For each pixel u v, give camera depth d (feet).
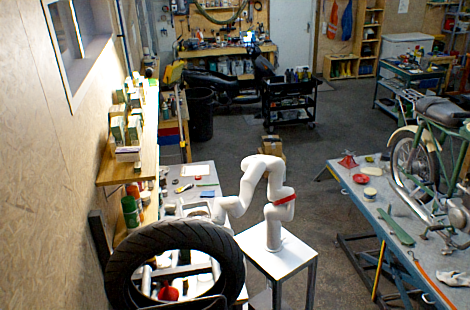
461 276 7.139
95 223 4.411
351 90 24.219
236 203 6.143
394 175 9.618
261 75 20.022
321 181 14.709
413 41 24.795
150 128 6.389
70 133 4.109
